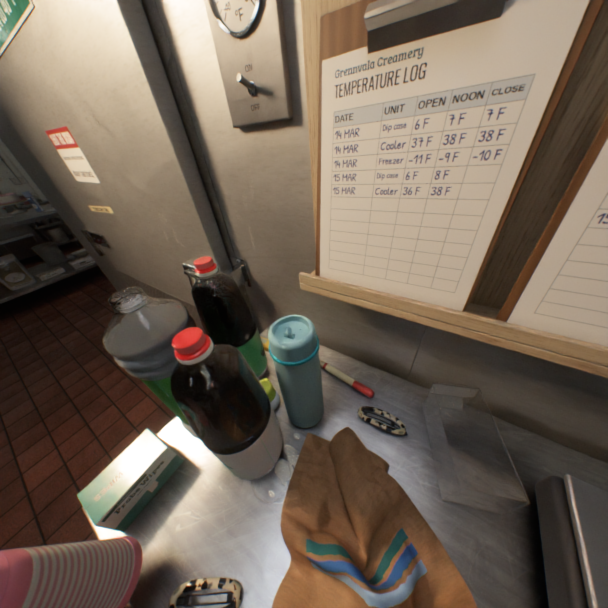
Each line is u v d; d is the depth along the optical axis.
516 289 0.246
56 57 0.459
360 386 0.466
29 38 0.471
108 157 0.574
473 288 0.268
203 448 0.414
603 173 0.180
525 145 0.196
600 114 0.181
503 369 0.365
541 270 0.227
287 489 0.327
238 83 0.322
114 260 1.106
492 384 0.392
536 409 0.374
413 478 0.351
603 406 0.315
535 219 0.236
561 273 0.220
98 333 2.130
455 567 0.274
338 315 0.507
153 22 0.349
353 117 0.256
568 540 0.248
